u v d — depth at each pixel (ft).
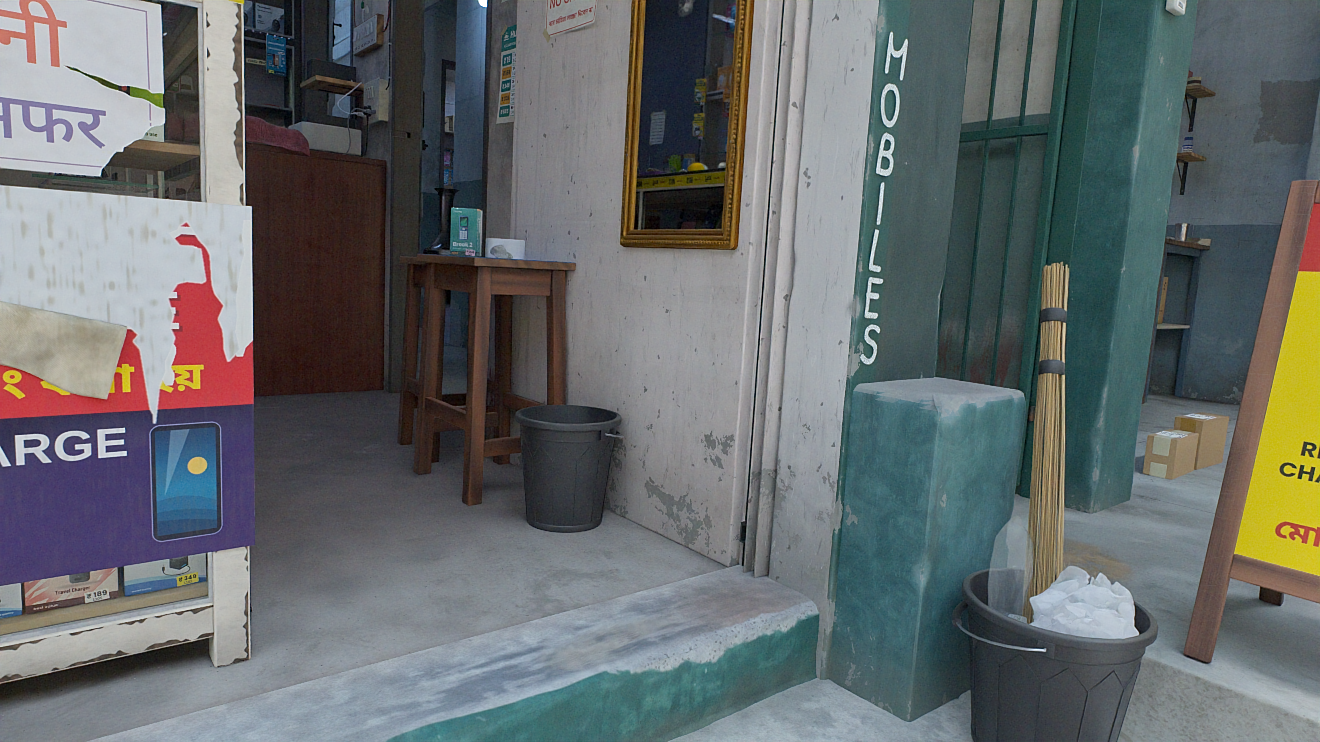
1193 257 14.902
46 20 2.882
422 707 3.299
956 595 4.355
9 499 2.963
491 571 4.774
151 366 3.192
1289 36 13.656
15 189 2.854
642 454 5.723
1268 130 13.934
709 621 4.261
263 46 13.395
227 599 3.501
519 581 4.649
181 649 3.658
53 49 2.905
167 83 4.640
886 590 4.285
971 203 7.484
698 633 4.117
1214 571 4.131
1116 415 6.821
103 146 3.034
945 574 4.245
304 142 9.786
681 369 5.343
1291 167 13.700
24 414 2.957
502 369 7.100
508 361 7.125
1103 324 6.616
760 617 4.371
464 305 16.323
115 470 3.162
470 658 3.725
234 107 3.262
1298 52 13.568
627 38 5.683
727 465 5.021
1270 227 13.962
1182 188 14.991
